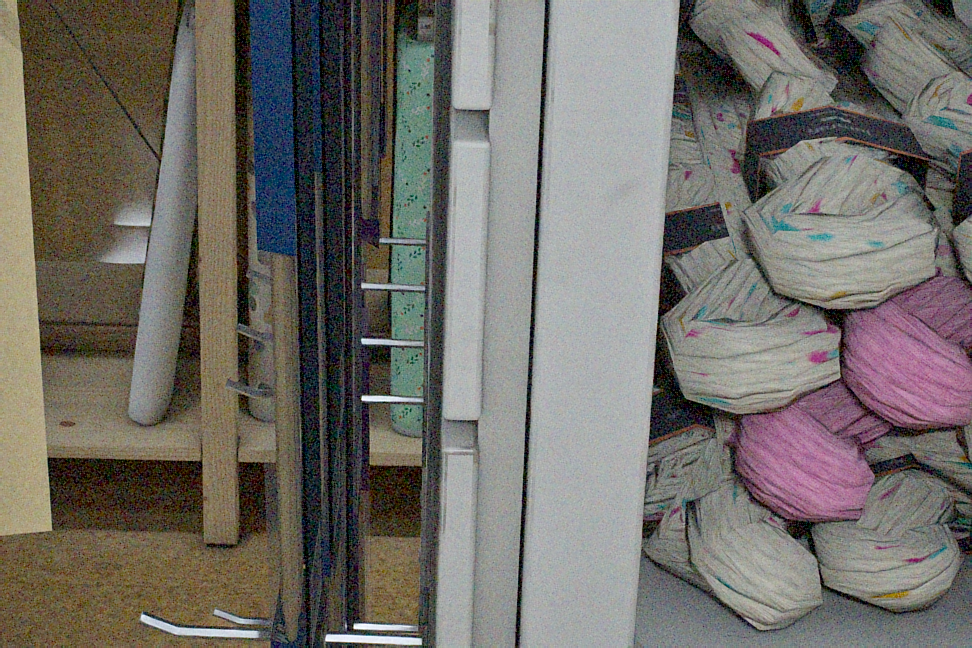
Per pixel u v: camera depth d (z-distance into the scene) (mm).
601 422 547
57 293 3496
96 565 3072
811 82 633
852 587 581
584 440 548
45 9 5293
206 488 3085
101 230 4116
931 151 619
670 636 587
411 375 3070
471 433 556
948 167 617
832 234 542
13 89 467
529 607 567
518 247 532
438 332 683
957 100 622
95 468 3316
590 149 519
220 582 3044
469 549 560
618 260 530
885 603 582
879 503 592
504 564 567
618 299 534
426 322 1161
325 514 711
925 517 596
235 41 3046
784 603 576
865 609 602
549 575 563
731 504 584
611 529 558
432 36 2897
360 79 967
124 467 3322
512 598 571
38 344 488
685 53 737
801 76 644
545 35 522
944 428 592
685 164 656
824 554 587
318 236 661
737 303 571
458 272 530
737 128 675
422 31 2893
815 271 542
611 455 550
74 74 4884
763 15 679
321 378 679
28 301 484
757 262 564
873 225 544
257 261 3045
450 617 568
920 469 615
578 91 513
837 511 570
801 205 557
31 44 5059
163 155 2965
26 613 2959
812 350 557
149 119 4647
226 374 3017
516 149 523
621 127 517
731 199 623
